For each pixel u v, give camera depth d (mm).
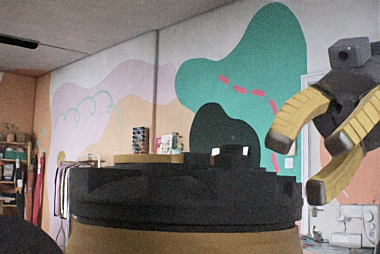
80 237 1684
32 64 7488
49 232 7356
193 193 1512
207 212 1495
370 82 420
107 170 1677
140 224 1538
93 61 6795
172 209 1494
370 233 2960
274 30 4304
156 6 4947
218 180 1507
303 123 412
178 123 5234
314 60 3930
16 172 7569
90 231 1636
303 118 412
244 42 4585
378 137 437
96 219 1642
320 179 384
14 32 5865
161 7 4973
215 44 4904
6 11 5120
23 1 4831
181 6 4930
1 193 7521
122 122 6020
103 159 6287
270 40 4330
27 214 7484
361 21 3611
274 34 4300
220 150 1656
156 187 1504
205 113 4912
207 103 4904
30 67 7687
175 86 5344
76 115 7023
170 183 1498
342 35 3738
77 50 6659
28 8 5034
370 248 2985
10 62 7374
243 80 4544
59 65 7530
